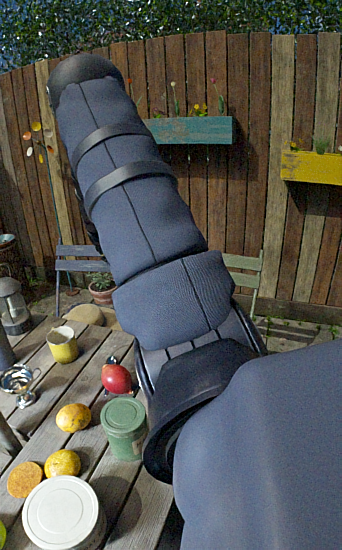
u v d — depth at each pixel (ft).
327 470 0.298
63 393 2.428
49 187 7.515
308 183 5.498
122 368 2.362
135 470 1.802
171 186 0.866
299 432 0.350
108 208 0.828
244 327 0.758
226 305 0.755
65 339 2.879
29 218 8.242
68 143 0.930
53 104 0.983
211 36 4.711
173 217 0.813
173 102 5.563
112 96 0.906
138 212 0.792
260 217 6.114
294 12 5.591
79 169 0.898
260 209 6.035
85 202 0.887
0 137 7.267
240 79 4.952
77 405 2.066
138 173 0.811
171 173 0.887
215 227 6.557
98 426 2.119
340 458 0.309
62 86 0.929
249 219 6.217
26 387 2.140
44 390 2.432
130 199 0.799
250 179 5.816
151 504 1.593
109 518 1.515
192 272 0.743
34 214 8.141
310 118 4.873
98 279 7.307
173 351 0.731
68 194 7.417
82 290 8.637
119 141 0.846
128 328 0.794
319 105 4.702
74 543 1.198
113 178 0.819
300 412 0.378
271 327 6.757
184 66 5.150
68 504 1.383
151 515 1.531
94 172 0.854
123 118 0.877
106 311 5.024
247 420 0.390
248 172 5.815
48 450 1.925
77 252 4.898
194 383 0.605
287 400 0.398
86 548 1.279
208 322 0.728
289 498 0.277
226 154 5.733
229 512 0.342
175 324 0.720
